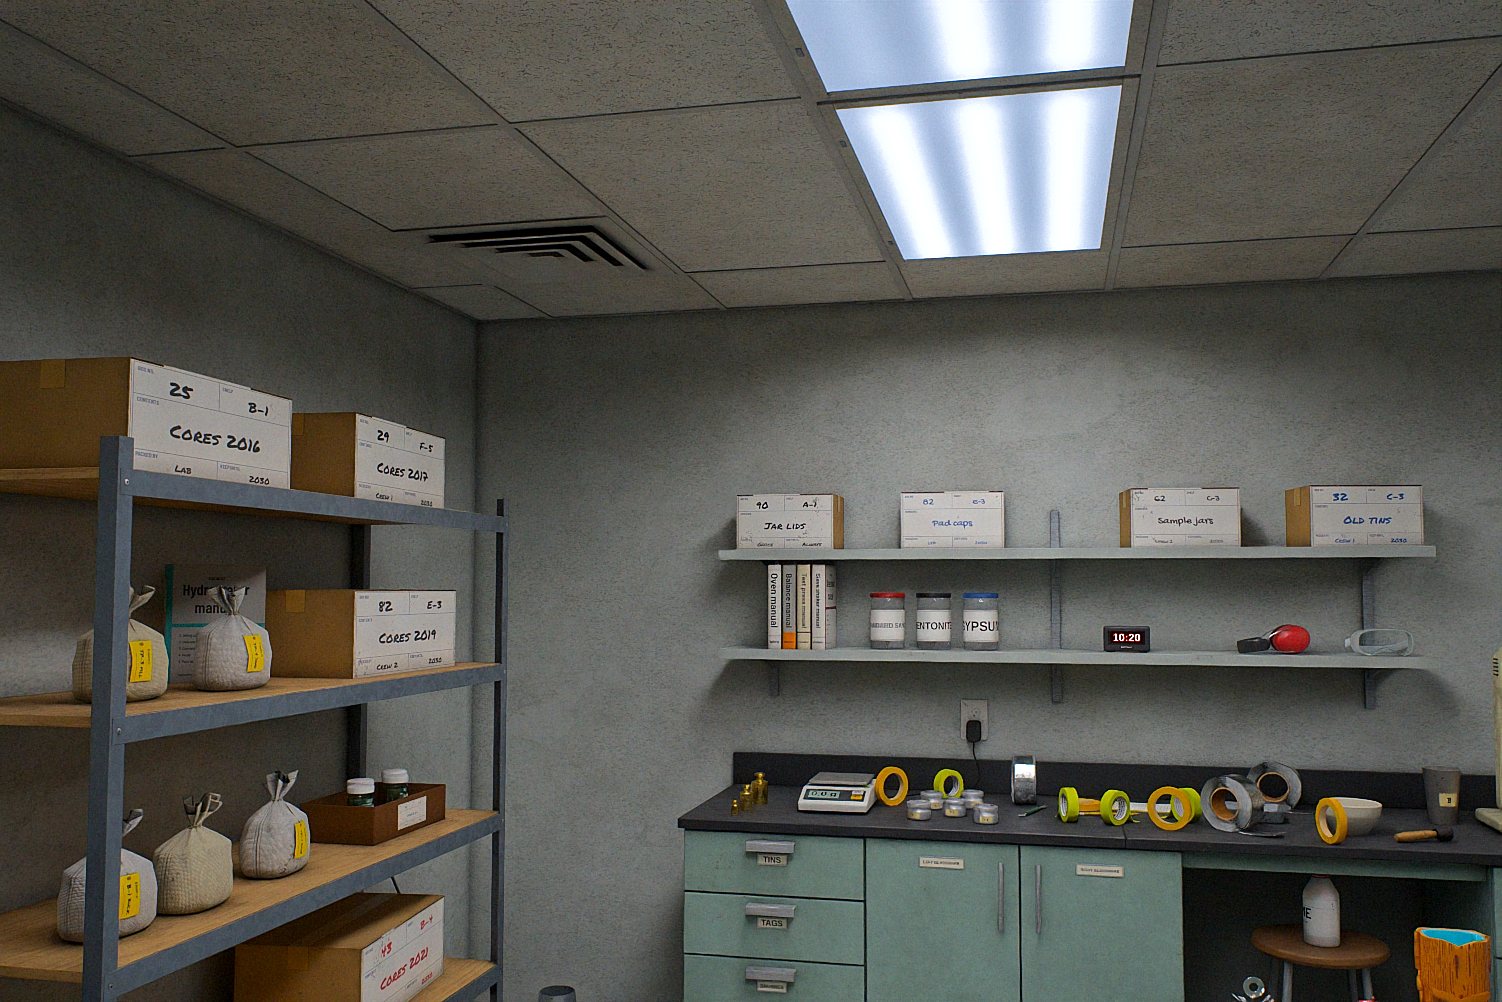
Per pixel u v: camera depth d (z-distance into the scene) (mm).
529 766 4229
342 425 2852
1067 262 3567
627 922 4121
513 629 4272
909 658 3716
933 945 3287
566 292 3938
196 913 2356
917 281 3792
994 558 3678
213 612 2746
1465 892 3204
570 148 2645
